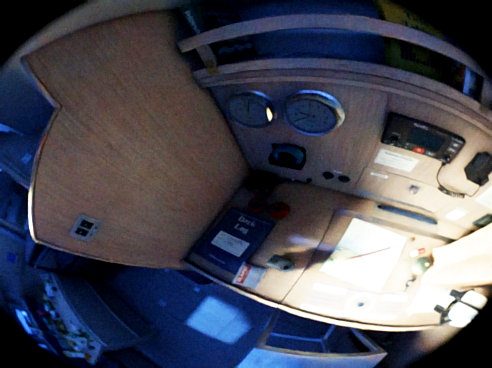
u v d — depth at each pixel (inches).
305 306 13.49
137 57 7.01
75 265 53.97
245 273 17.34
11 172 24.04
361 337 11.03
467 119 3.19
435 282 7.21
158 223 15.47
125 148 10.38
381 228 16.39
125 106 8.85
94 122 7.64
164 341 30.94
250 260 19.01
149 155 12.33
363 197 19.76
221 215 24.10
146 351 25.97
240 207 24.15
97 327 18.58
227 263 18.76
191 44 7.98
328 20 3.30
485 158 3.41
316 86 9.60
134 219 12.99
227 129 18.90
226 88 13.26
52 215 6.79
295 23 4.37
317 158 17.56
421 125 6.86
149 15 4.16
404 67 4.78
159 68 8.99
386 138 9.88
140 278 51.31
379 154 12.42
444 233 12.00
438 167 8.91
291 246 18.87
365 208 18.95
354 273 14.26
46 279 25.91
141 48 6.63
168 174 14.66
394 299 10.05
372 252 14.85
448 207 11.01
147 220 14.23
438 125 6.13
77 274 38.61
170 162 14.35
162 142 12.84
